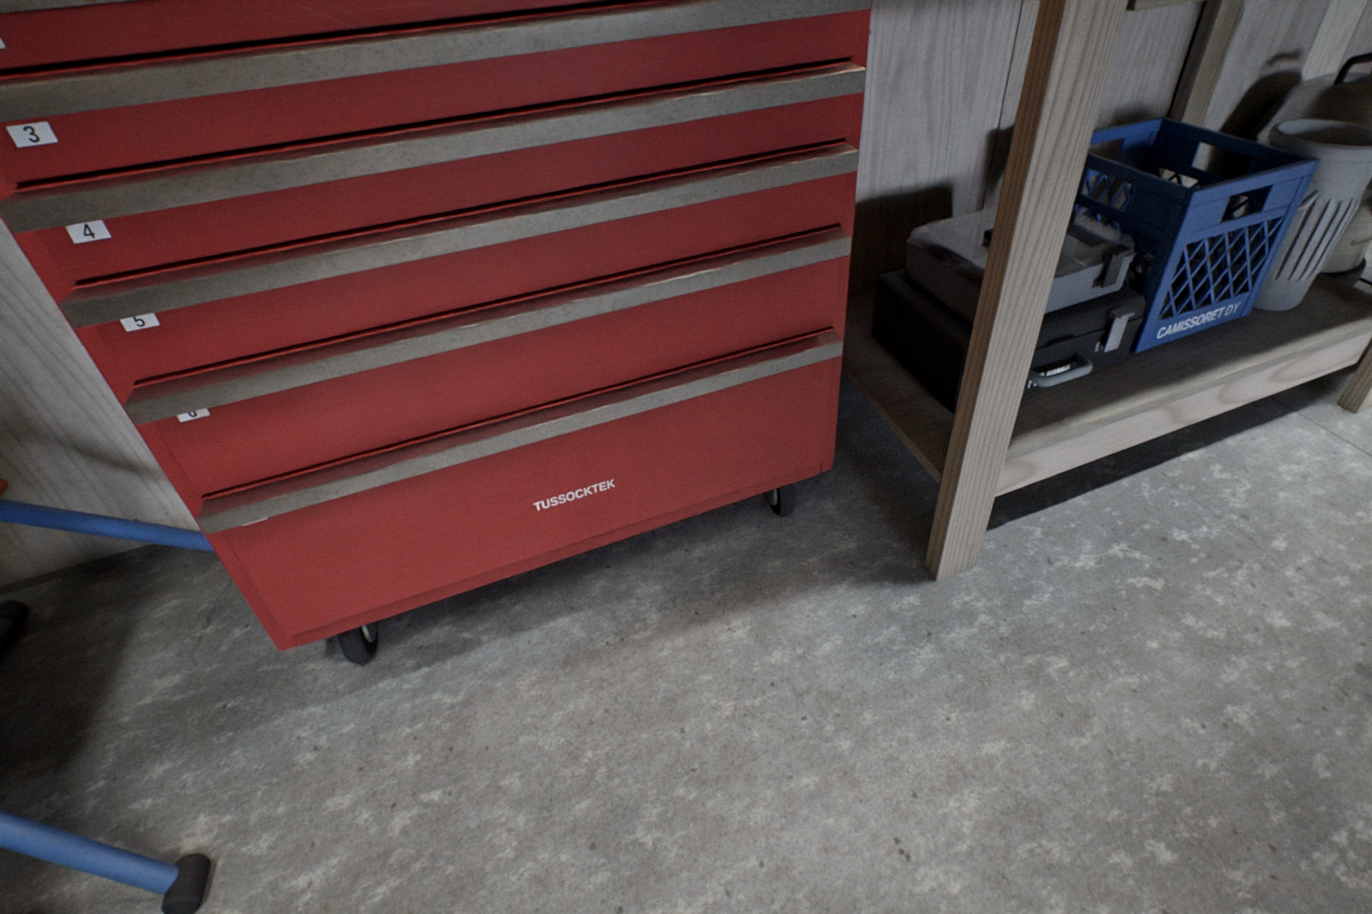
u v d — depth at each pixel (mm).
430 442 785
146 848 838
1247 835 777
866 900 749
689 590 1101
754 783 856
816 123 764
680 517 1034
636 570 1141
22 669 1059
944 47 1303
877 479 1281
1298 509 1159
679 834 814
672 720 928
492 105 635
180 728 963
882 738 891
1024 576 1083
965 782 841
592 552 1179
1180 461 1270
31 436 1070
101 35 513
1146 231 1137
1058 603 1039
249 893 792
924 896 749
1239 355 1203
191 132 563
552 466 874
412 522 840
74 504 1147
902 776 851
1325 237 1214
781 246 816
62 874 820
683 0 647
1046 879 755
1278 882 739
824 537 1174
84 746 950
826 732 902
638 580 1124
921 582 1086
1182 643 973
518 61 624
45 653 1080
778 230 817
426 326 709
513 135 628
